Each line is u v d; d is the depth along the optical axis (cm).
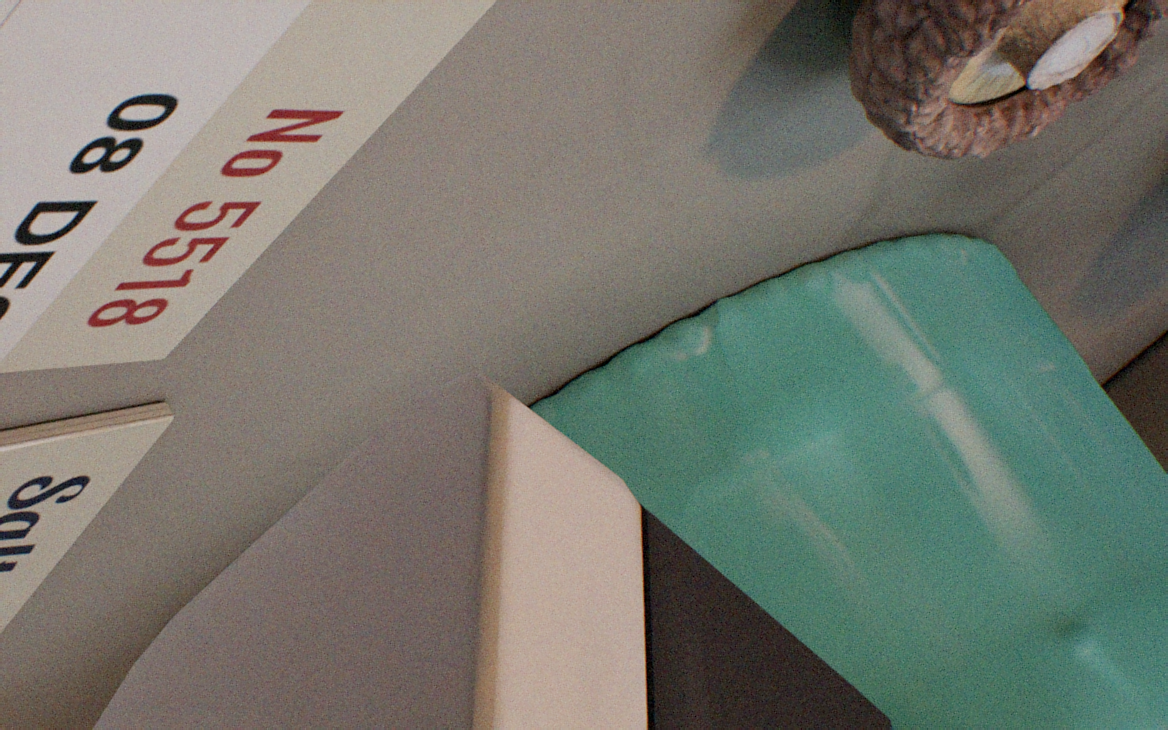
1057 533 36.1
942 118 29.4
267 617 6.0
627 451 36.9
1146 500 38.0
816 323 37.7
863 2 28.8
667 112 30.3
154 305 27.1
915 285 38.8
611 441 37.0
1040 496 36.5
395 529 5.7
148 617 37.7
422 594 5.3
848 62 29.5
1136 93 39.4
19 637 35.6
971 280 39.8
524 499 5.4
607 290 34.9
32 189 23.5
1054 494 36.7
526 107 28.1
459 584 5.1
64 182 23.7
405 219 29.2
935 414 37.0
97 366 28.6
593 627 5.2
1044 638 34.8
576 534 5.5
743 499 36.2
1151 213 46.8
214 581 6.5
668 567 5.7
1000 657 34.6
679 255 35.1
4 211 23.6
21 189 23.4
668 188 32.6
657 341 37.5
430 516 5.5
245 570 6.4
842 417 36.7
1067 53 28.6
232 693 5.8
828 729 5.8
